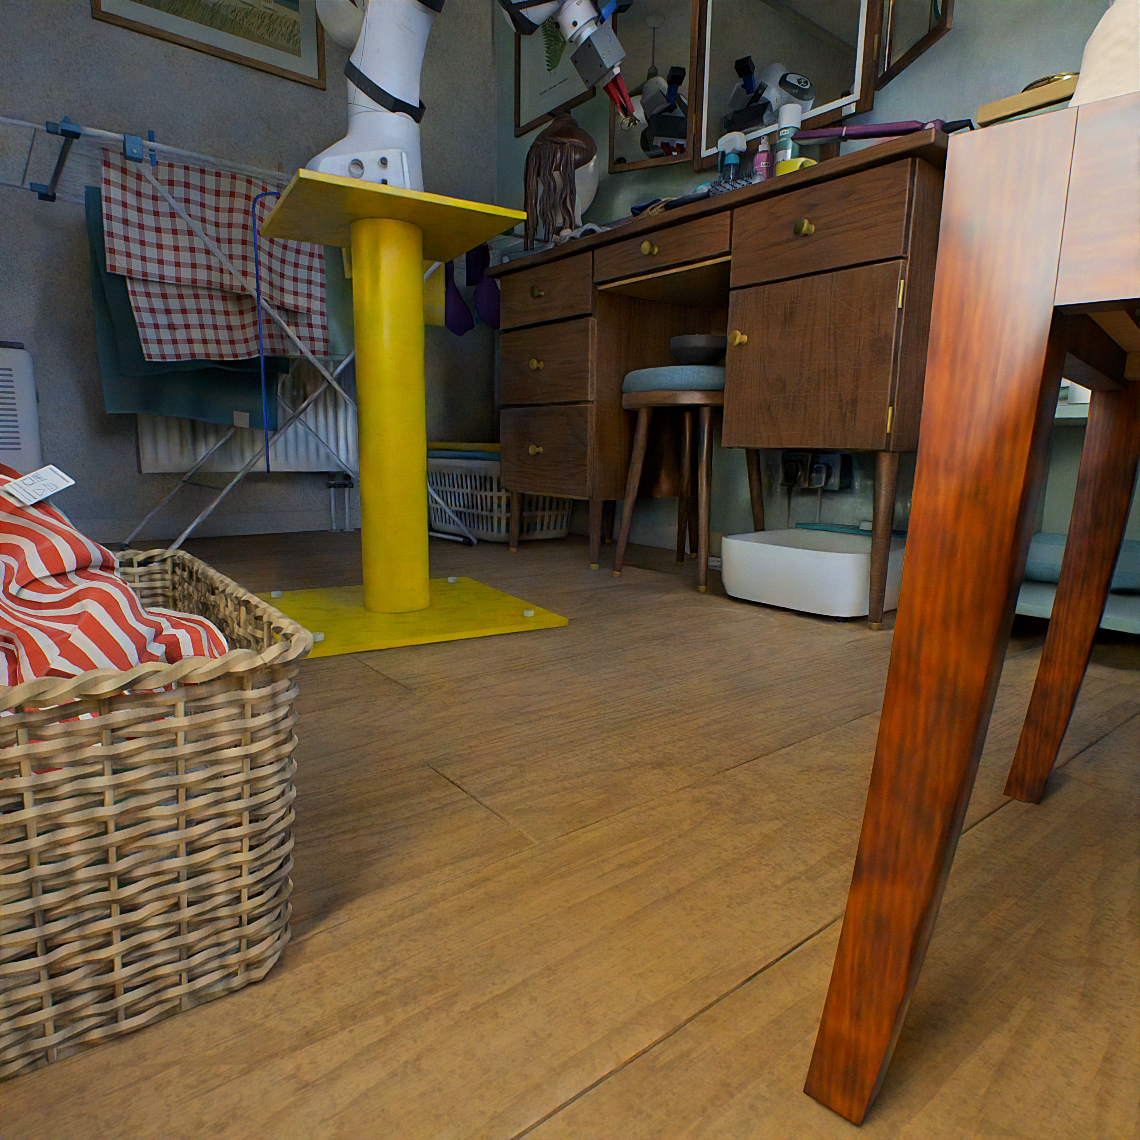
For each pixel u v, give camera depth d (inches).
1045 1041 15.30
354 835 22.83
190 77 82.89
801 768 28.14
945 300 10.43
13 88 73.76
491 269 76.95
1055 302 9.59
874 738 31.18
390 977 16.81
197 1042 14.91
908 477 64.33
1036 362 9.82
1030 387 9.90
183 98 82.78
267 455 46.17
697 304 73.05
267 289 69.04
